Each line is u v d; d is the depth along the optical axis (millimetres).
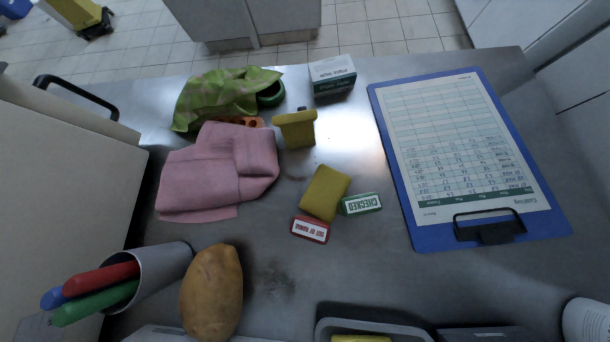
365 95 335
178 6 1310
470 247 240
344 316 235
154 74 1697
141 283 193
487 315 218
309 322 237
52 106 223
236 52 1662
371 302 236
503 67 321
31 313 187
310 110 246
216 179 283
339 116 328
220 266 221
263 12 1368
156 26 1932
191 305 193
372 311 233
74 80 1807
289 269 259
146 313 262
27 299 184
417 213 260
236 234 283
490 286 227
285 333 236
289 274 257
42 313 194
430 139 292
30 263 187
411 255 247
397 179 278
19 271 180
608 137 259
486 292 225
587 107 279
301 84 360
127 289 194
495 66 324
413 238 251
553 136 274
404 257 248
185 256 264
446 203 260
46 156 202
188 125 325
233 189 274
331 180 265
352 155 302
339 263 254
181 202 286
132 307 267
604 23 260
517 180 258
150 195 322
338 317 235
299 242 269
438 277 236
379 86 335
